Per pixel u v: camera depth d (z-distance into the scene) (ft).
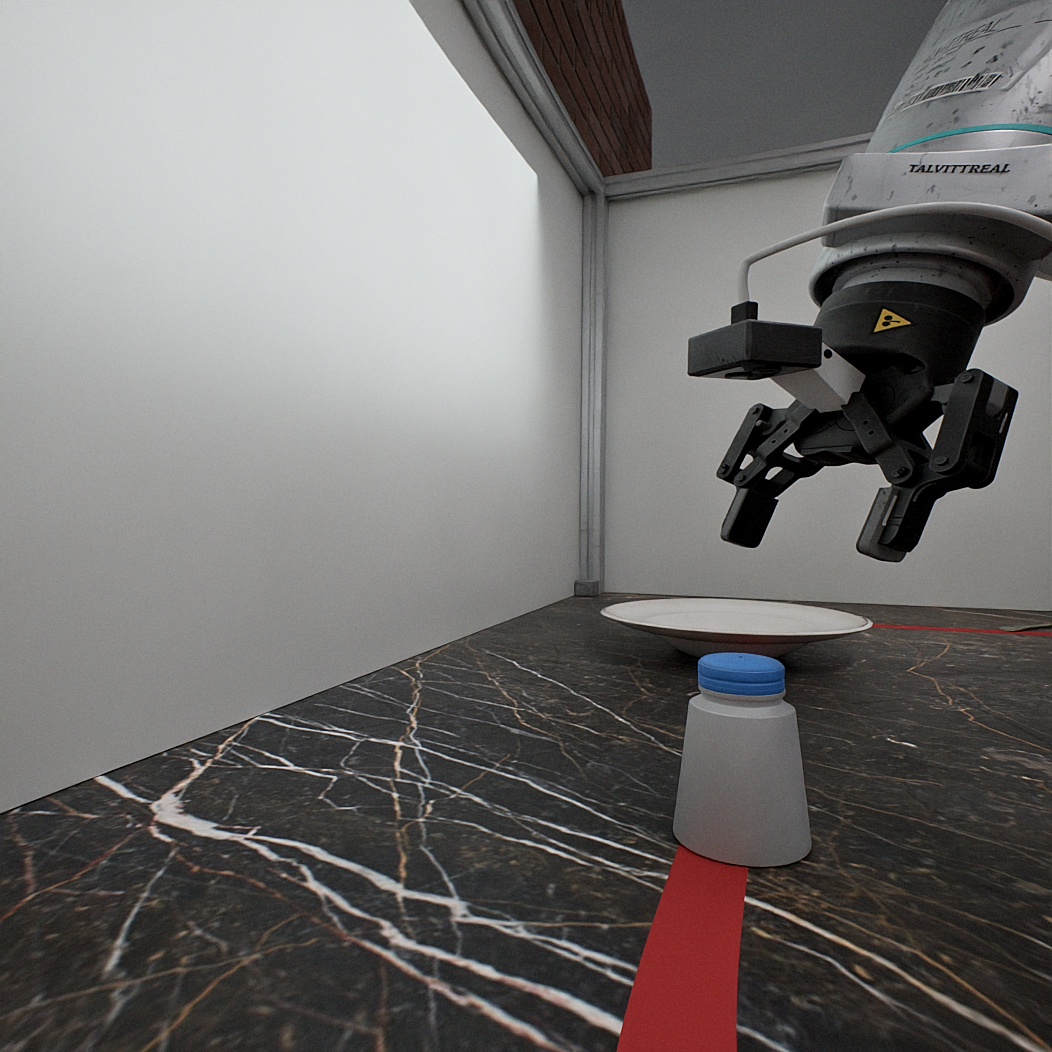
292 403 1.913
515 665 2.393
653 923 0.892
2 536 1.216
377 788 1.332
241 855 1.069
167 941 0.865
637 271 4.551
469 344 2.960
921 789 1.332
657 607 2.989
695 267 4.430
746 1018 0.742
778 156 4.145
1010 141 1.071
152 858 1.061
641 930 0.878
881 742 1.608
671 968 0.807
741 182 4.331
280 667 1.880
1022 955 0.874
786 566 4.278
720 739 1.065
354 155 2.176
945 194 1.021
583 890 0.971
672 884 0.986
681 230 4.455
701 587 4.446
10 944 0.889
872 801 1.276
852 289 1.147
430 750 1.542
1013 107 1.080
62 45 1.357
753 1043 0.716
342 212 2.122
